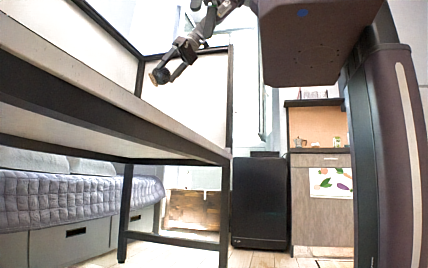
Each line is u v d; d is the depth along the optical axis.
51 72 0.256
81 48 1.160
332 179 1.643
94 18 1.225
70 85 0.288
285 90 2.488
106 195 1.507
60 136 0.738
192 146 0.736
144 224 1.949
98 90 0.328
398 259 0.358
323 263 1.460
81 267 1.218
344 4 0.409
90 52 1.226
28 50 0.218
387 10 0.475
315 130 2.302
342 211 1.579
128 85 1.579
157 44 3.079
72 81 0.283
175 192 2.546
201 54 1.600
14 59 0.211
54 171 1.565
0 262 0.737
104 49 1.338
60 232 1.108
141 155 1.290
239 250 1.791
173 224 2.468
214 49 1.541
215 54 1.576
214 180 2.926
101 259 1.391
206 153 0.885
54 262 1.044
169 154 1.171
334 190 1.616
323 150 1.695
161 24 3.150
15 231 0.849
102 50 1.321
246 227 1.809
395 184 0.392
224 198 1.279
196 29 0.837
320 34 0.511
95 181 1.420
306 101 2.223
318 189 1.648
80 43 1.151
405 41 2.265
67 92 0.284
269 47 0.580
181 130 0.627
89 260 1.346
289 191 1.862
